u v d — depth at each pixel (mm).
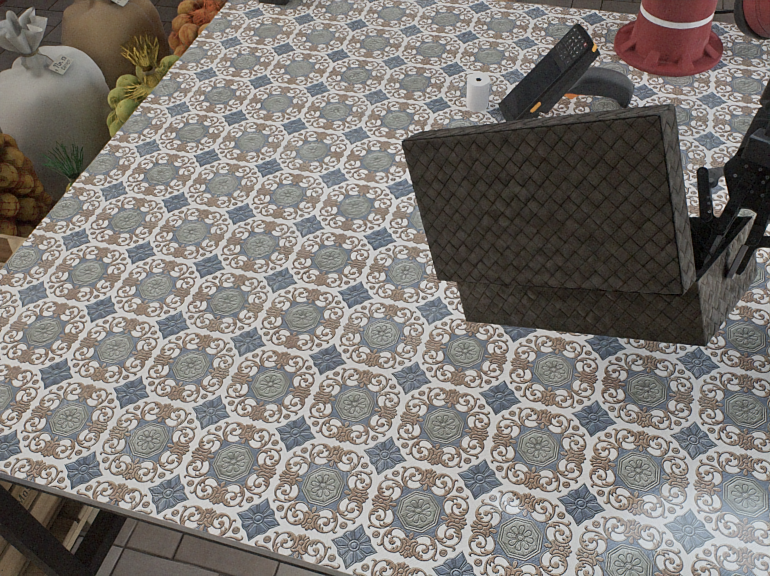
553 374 1014
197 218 1257
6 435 1001
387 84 1477
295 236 1215
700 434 943
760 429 942
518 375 1016
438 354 1046
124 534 1795
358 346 1063
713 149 1294
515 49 1531
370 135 1375
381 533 883
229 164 1344
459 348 1051
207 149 1376
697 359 1016
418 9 1657
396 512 899
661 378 999
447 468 932
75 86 2137
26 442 992
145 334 1100
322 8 1684
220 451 967
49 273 1193
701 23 1398
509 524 881
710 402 971
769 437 934
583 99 1408
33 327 1122
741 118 1344
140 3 2405
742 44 1495
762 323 1048
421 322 1085
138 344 1089
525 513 889
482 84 1361
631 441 942
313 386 1024
